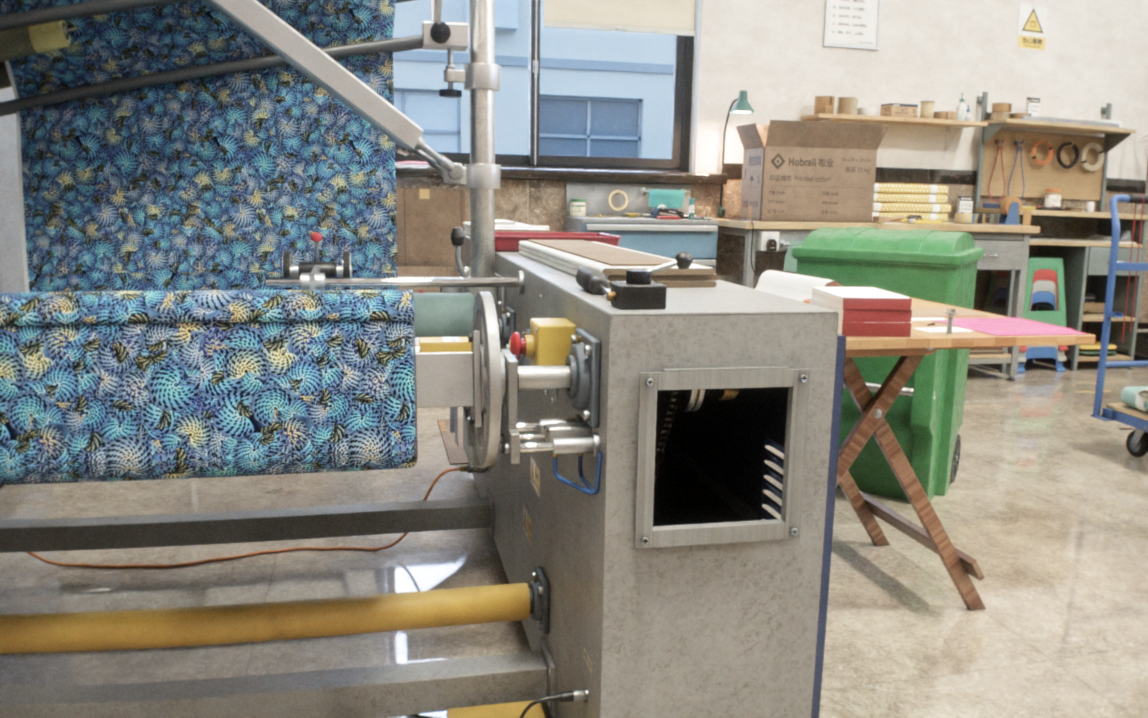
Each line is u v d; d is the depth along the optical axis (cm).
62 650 139.6
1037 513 279.4
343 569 228.8
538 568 160.2
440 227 462.2
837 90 500.9
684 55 490.6
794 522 118.6
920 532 223.1
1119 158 547.8
